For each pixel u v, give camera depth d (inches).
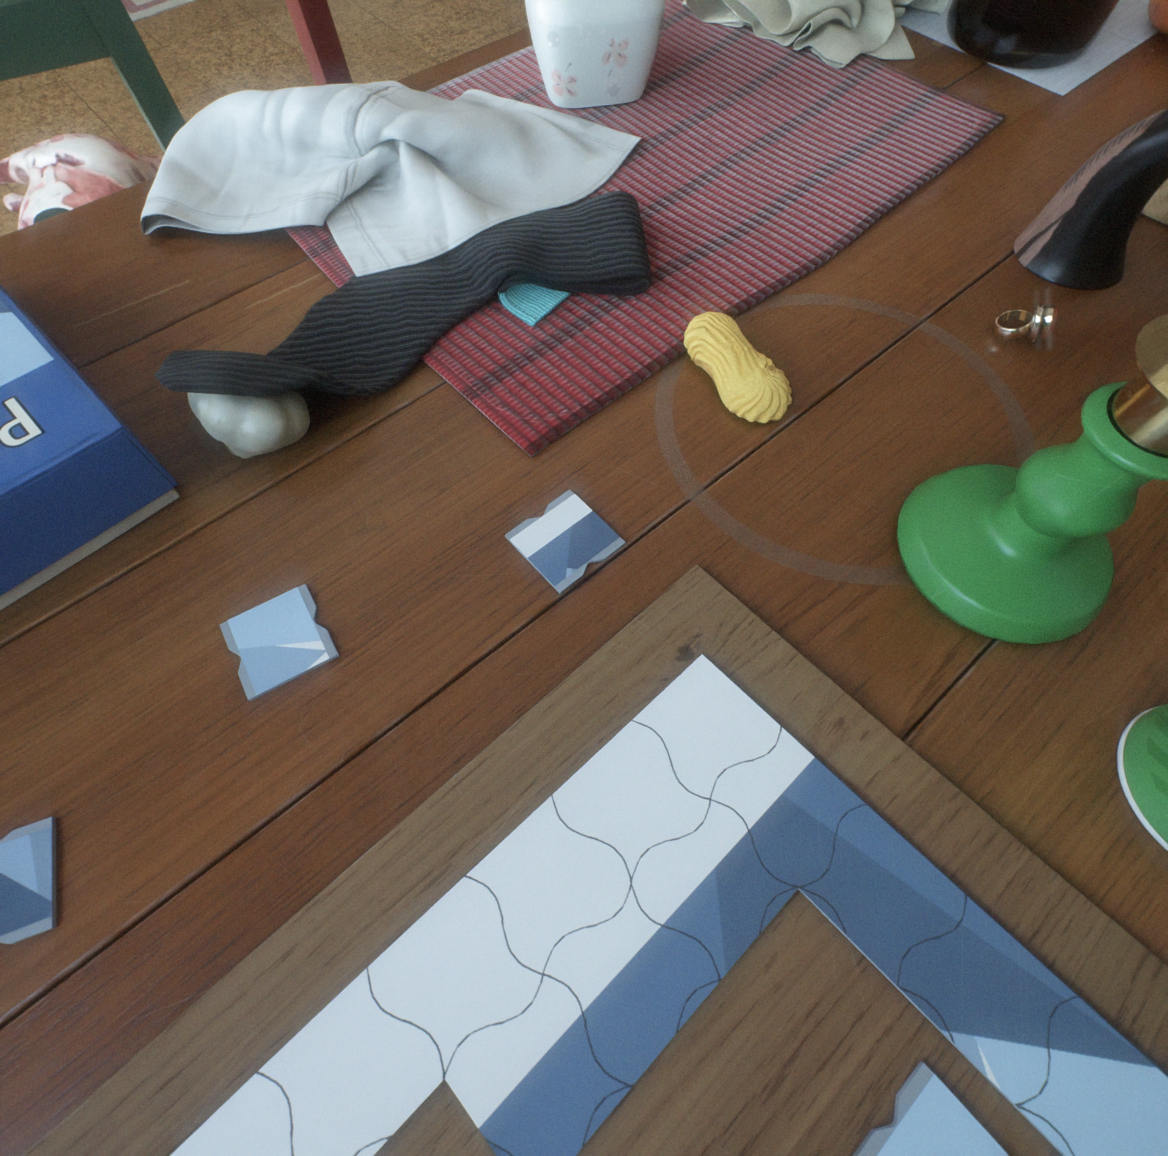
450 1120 7.35
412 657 10.11
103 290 13.92
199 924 8.37
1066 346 13.40
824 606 10.59
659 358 12.94
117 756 9.35
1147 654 10.24
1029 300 14.04
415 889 8.45
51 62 24.73
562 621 10.42
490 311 13.55
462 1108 7.40
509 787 9.06
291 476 11.70
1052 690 9.95
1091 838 8.97
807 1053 7.67
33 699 9.73
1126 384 7.97
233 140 15.39
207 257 14.46
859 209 15.25
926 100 17.45
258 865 8.70
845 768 9.22
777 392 12.17
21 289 13.90
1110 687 9.98
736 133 16.78
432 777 9.27
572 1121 7.28
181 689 9.83
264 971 8.00
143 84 26.25
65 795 9.09
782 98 17.57
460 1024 7.69
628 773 9.08
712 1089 7.50
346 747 9.45
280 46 76.37
